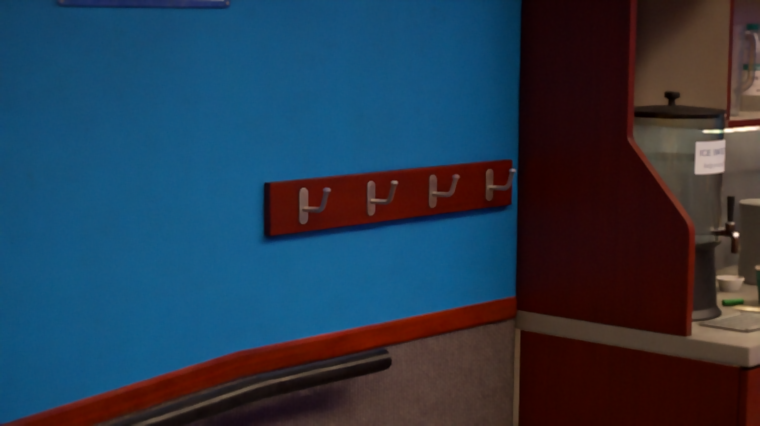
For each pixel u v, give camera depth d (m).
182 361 2.748
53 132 2.506
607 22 3.218
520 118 3.384
